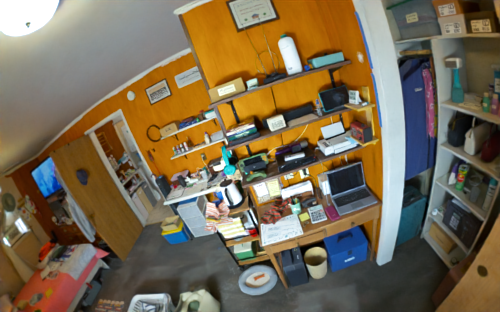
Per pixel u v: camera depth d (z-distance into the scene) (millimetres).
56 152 1867
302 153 1253
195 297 1501
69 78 1089
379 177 1106
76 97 1597
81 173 2169
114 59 1331
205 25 1115
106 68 1412
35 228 2243
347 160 1482
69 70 976
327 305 1209
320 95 1126
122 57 1394
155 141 2593
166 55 2035
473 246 632
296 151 1337
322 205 1336
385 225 1122
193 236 2654
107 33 875
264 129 1270
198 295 1515
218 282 1791
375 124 984
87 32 725
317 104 1094
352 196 1266
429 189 1520
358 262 1439
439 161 988
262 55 1198
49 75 823
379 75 767
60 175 1874
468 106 648
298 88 1279
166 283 1925
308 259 1553
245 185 1276
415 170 1198
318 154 1295
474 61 630
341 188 1326
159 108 2453
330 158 1203
